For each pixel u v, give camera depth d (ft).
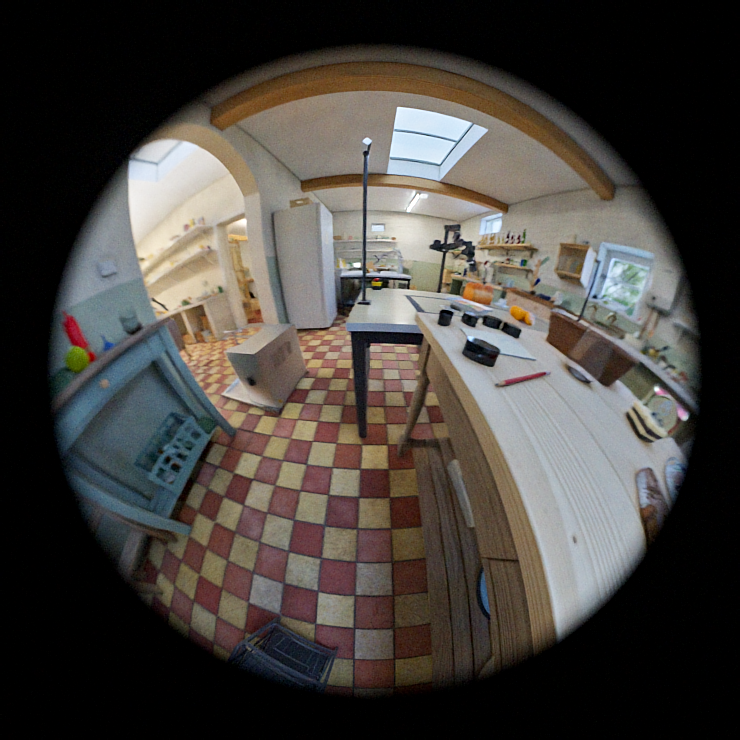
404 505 2.040
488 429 0.430
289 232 4.655
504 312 2.814
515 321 2.296
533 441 0.355
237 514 1.552
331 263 6.718
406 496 2.167
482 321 1.233
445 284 13.494
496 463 0.363
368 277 7.831
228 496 1.740
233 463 2.263
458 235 3.687
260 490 1.996
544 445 0.335
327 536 1.606
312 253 5.296
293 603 0.705
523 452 0.333
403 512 1.949
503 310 2.995
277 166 3.015
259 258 4.605
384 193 7.377
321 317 7.049
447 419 0.946
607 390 0.507
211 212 3.753
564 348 0.916
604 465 0.194
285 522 1.671
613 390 0.499
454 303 2.321
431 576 0.905
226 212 4.035
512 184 3.199
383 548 1.507
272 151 2.242
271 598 0.678
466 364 0.703
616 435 0.251
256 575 0.890
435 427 3.277
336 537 1.609
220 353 5.747
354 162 3.967
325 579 1.084
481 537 0.401
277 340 3.100
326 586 1.002
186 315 5.718
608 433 0.278
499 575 0.220
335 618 0.628
